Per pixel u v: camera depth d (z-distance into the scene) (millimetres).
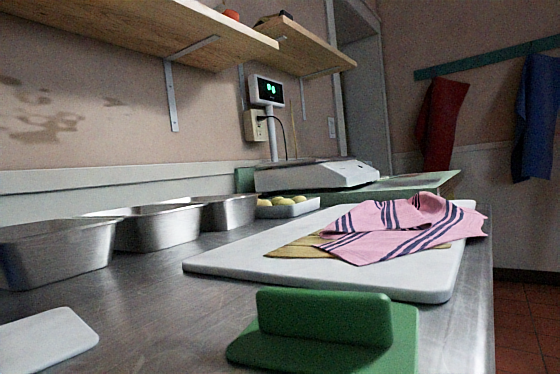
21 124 586
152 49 783
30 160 594
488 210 563
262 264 335
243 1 1145
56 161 629
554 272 2152
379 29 2563
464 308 215
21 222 579
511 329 1692
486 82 2236
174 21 658
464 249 346
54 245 377
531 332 1649
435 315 210
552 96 2029
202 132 955
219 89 1023
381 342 170
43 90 617
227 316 242
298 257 343
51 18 603
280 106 1193
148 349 205
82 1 558
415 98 2509
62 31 650
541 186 2137
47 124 618
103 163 706
